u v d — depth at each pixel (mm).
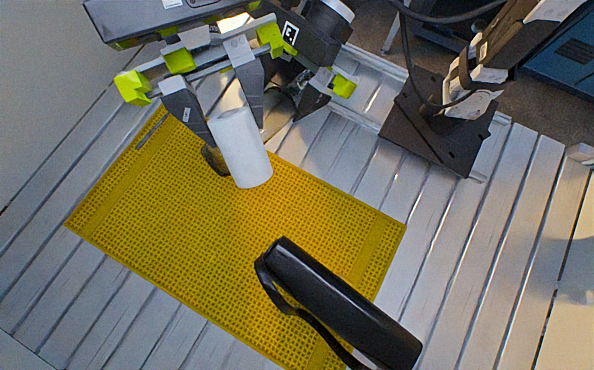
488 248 522
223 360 483
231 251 517
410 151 550
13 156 511
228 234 525
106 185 550
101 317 501
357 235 525
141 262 512
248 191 547
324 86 335
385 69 609
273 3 293
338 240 523
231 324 484
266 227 529
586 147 548
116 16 173
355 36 1677
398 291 502
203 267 509
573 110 1547
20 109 483
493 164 567
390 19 1711
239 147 247
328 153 572
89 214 535
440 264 515
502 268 513
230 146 246
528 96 1570
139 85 237
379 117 594
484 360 473
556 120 1531
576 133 1510
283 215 535
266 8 297
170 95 237
